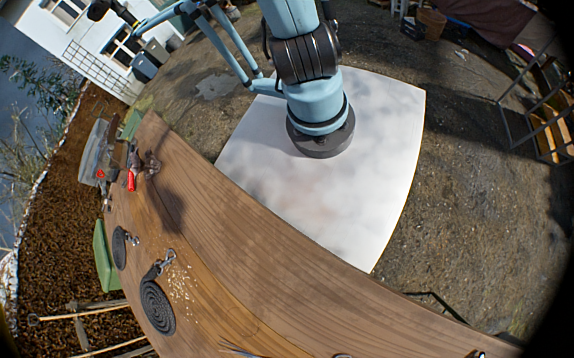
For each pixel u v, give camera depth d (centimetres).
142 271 32.9
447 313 28.1
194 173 34.8
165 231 33.3
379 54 106.6
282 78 18.8
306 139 32.4
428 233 57.4
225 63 193.3
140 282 29.9
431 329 7.0
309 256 20.4
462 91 62.6
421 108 27.2
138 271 33.7
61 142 195.9
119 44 258.5
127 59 305.2
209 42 262.1
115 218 49.8
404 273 56.4
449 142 64.3
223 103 160.1
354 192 29.3
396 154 27.7
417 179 70.8
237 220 26.8
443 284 39.7
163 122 51.2
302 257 20.7
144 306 26.6
